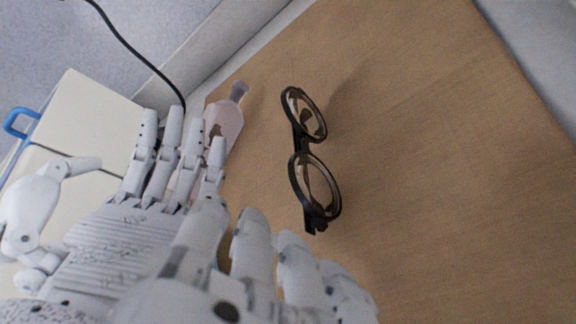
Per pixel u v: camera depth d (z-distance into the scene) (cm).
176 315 6.0
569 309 15.0
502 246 17.8
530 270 16.6
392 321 20.0
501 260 17.6
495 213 18.7
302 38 41.6
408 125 25.2
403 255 21.2
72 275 18.6
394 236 22.2
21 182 20.0
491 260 17.9
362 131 28.1
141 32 53.4
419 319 19.0
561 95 19.4
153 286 6.8
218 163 27.1
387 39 30.9
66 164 23.2
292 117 27.2
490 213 18.9
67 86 50.5
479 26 24.7
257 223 14.3
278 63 43.1
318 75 35.9
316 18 41.4
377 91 28.9
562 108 19.1
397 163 24.5
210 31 52.1
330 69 34.9
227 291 7.7
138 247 20.7
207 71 57.9
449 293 18.6
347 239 24.6
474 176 20.3
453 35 26.0
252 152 38.3
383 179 24.7
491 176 19.7
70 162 23.3
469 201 19.9
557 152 17.9
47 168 21.7
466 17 25.9
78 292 18.0
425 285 19.6
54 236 40.5
